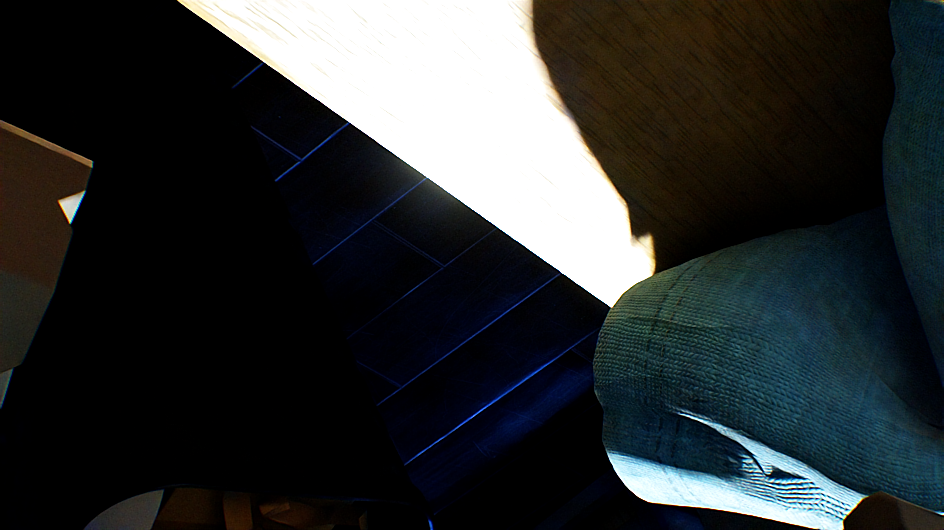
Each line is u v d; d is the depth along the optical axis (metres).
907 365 0.404
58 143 1.437
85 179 0.122
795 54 0.385
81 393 1.276
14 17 1.508
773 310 0.386
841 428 0.377
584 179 0.393
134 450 1.235
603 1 0.354
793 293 0.390
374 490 1.315
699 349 0.386
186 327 1.342
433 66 0.353
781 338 0.382
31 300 0.112
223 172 1.510
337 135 1.751
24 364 1.350
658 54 0.371
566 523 2.406
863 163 0.423
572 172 0.390
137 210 1.411
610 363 0.400
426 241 1.915
